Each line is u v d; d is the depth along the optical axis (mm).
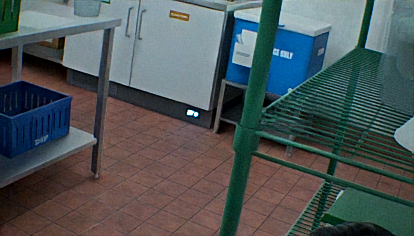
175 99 3700
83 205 2490
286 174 3201
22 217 2286
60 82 4185
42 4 2623
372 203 1379
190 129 3662
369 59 1298
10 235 2134
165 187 2807
